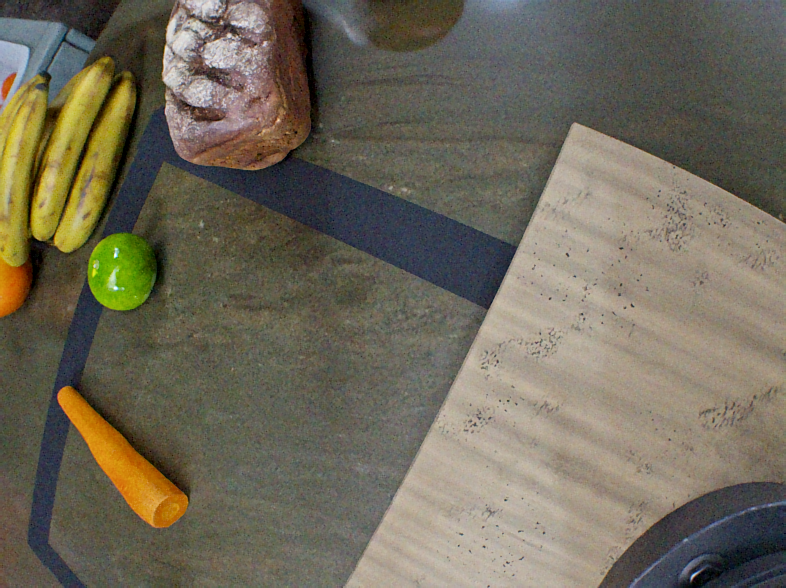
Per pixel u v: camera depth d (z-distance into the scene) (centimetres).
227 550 34.3
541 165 30.0
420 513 28.5
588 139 27.5
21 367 44.6
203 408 35.8
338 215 33.8
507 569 26.5
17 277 40.3
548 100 30.2
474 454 27.9
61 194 36.7
